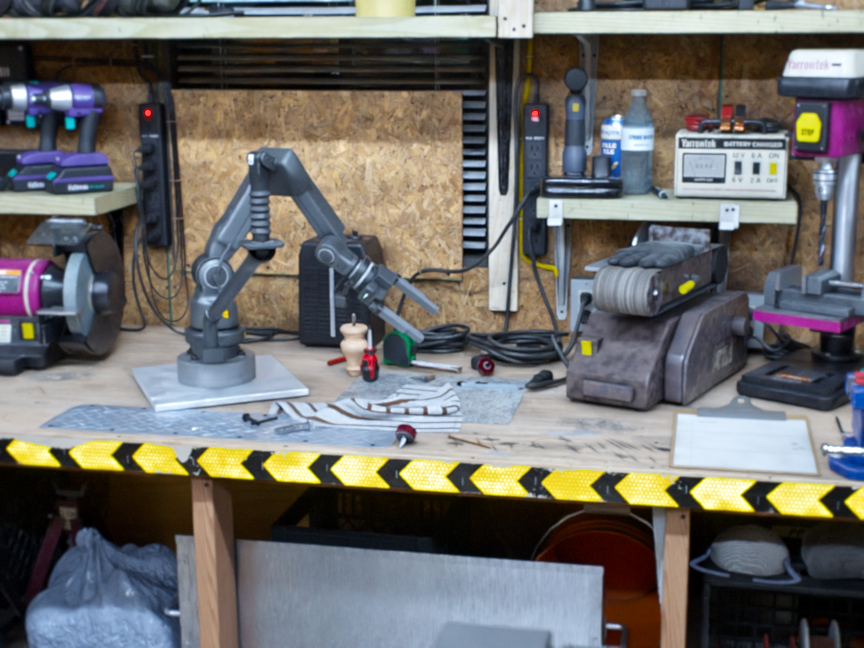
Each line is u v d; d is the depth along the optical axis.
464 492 2.062
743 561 2.175
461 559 2.224
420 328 2.865
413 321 2.865
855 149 2.334
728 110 2.527
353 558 2.265
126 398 2.396
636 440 2.139
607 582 2.835
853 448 1.855
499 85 2.694
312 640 2.316
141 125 2.854
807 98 2.294
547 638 0.266
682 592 2.059
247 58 2.830
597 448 2.099
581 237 2.751
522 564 2.204
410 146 2.769
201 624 2.244
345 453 2.088
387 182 2.796
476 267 2.810
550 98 2.700
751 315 2.613
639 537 2.468
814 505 1.956
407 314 2.864
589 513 2.595
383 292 2.468
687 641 2.647
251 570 2.310
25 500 3.082
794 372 2.403
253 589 2.317
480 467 2.048
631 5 2.521
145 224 2.904
